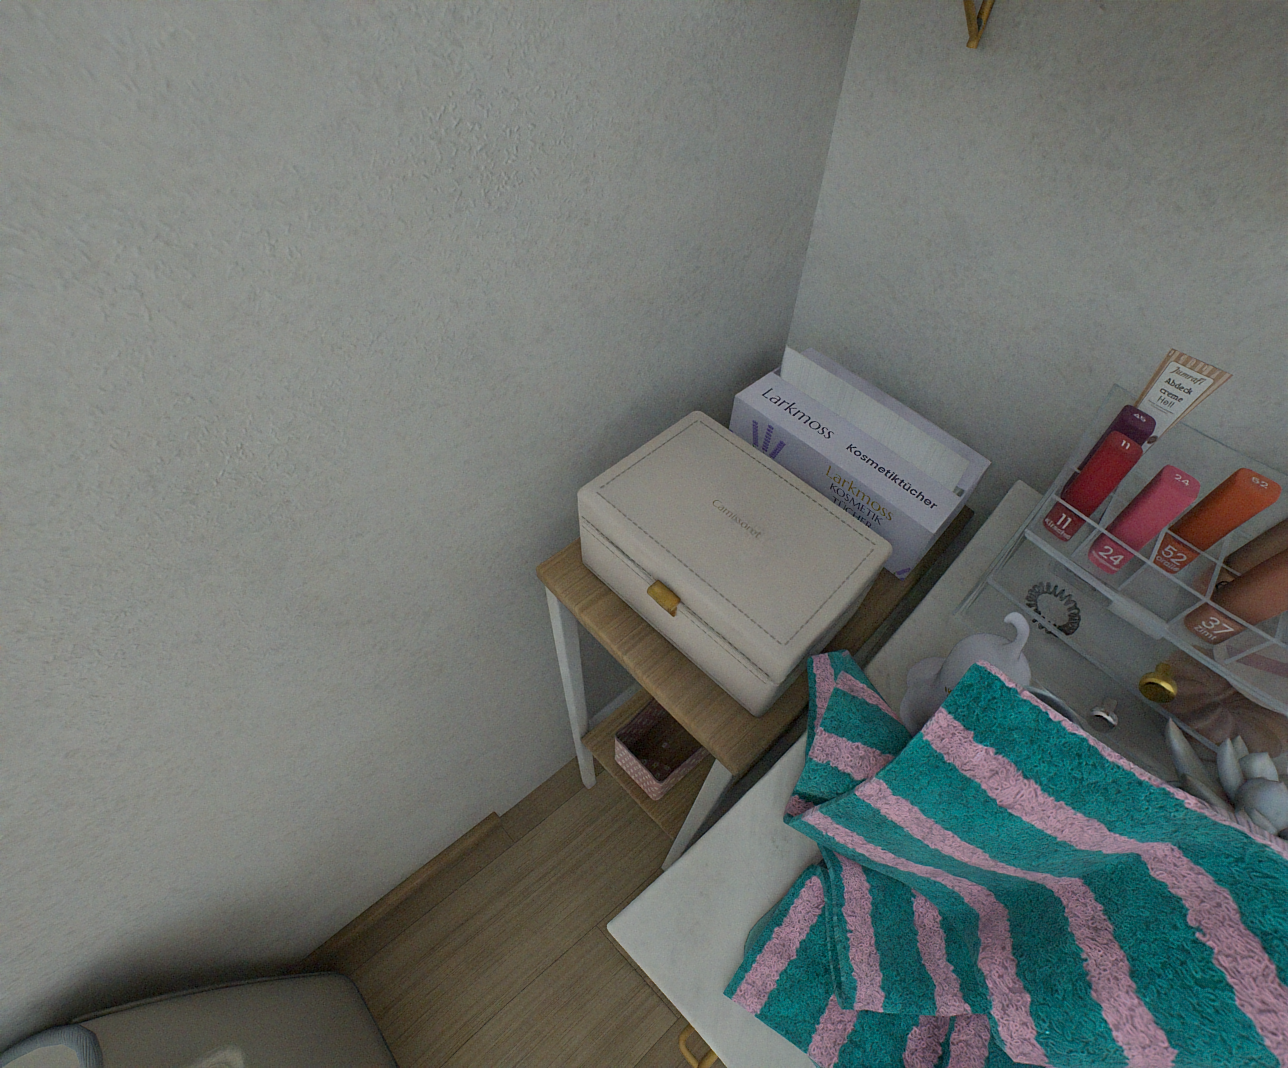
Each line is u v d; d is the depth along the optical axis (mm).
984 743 239
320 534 377
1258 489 266
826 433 520
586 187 358
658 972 281
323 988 731
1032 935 235
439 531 462
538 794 1037
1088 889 234
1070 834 221
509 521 518
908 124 435
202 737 398
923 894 285
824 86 441
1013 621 307
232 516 320
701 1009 270
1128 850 225
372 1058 720
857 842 279
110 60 180
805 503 441
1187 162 324
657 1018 818
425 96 256
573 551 518
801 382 547
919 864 271
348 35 218
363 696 517
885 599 498
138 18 179
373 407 351
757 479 454
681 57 337
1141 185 344
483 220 324
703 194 432
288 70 212
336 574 409
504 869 952
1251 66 294
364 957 848
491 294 361
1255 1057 189
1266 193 309
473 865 953
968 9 335
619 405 527
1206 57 301
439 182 291
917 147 441
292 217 250
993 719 242
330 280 283
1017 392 492
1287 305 325
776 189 487
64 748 320
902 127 440
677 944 290
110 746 343
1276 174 304
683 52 336
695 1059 610
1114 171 351
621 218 394
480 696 676
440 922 890
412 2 226
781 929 286
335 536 388
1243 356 350
